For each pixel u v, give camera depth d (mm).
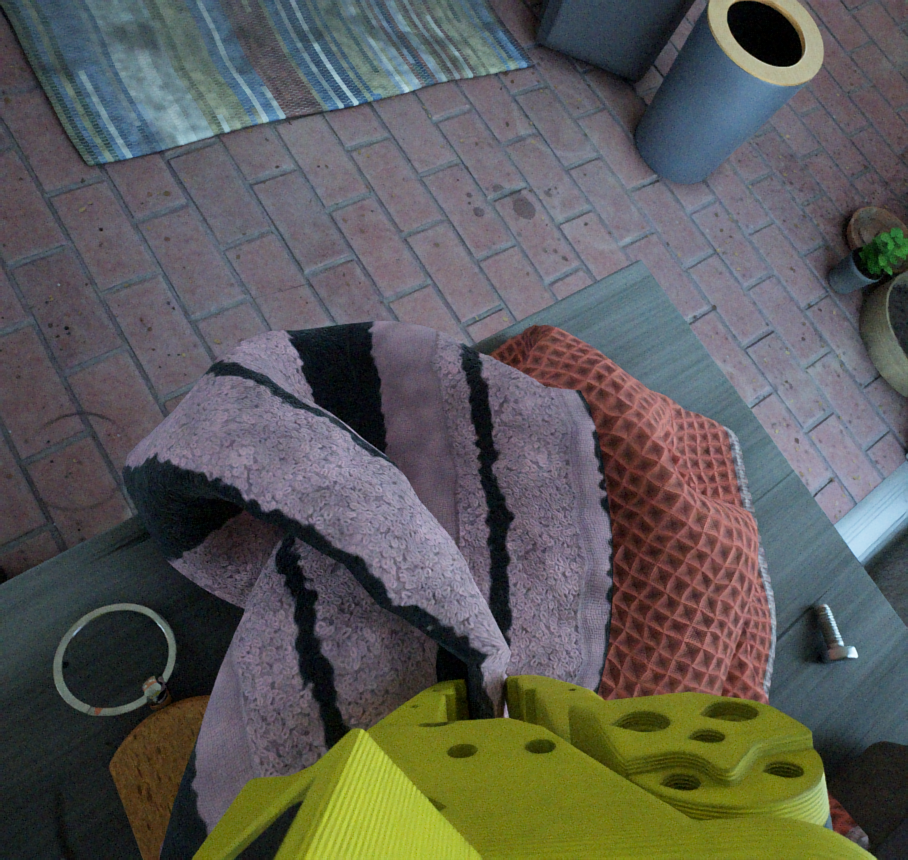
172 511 153
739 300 1353
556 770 58
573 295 251
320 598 143
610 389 181
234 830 67
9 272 995
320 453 147
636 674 172
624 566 177
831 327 1395
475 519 162
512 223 1270
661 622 173
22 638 169
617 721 69
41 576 175
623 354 248
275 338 190
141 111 1132
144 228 1072
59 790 161
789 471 250
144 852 156
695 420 235
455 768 60
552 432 164
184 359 1018
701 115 1242
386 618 142
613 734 65
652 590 175
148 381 995
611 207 1347
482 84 1368
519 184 1307
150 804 159
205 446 146
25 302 986
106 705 169
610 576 160
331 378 196
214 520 161
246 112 1186
